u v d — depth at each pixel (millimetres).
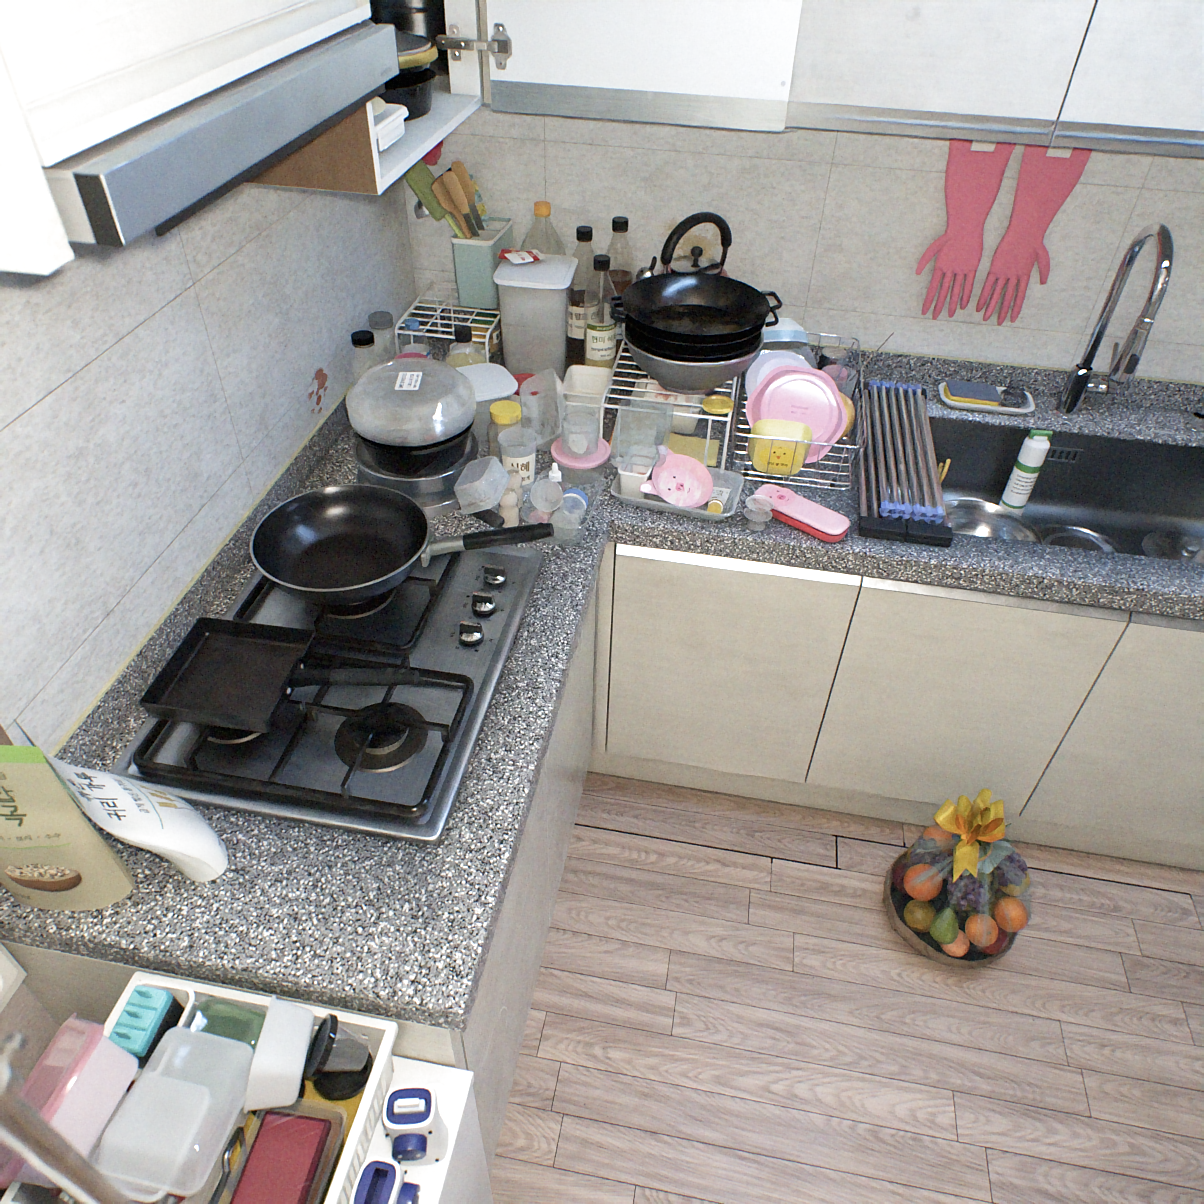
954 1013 1843
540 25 1445
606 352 1999
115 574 1216
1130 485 2000
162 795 1069
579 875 2058
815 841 2142
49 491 1076
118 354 1162
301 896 1074
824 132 1786
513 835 1144
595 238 2004
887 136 1771
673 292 1799
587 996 1850
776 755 2024
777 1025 1816
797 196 1872
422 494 1604
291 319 1590
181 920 1047
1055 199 1773
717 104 1473
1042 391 2042
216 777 1169
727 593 1742
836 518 1623
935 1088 1734
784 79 1433
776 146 1818
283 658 1290
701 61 1438
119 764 1198
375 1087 948
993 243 1864
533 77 1496
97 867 1010
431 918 1057
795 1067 1756
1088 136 1459
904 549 1609
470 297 1980
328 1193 875
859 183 1835
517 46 1470
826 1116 1692
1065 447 1972
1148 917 2016
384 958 1019
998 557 1599
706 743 2040
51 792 918
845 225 1892
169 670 1240
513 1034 1506
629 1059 1759
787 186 1863
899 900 1980
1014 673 1744
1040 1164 1641
